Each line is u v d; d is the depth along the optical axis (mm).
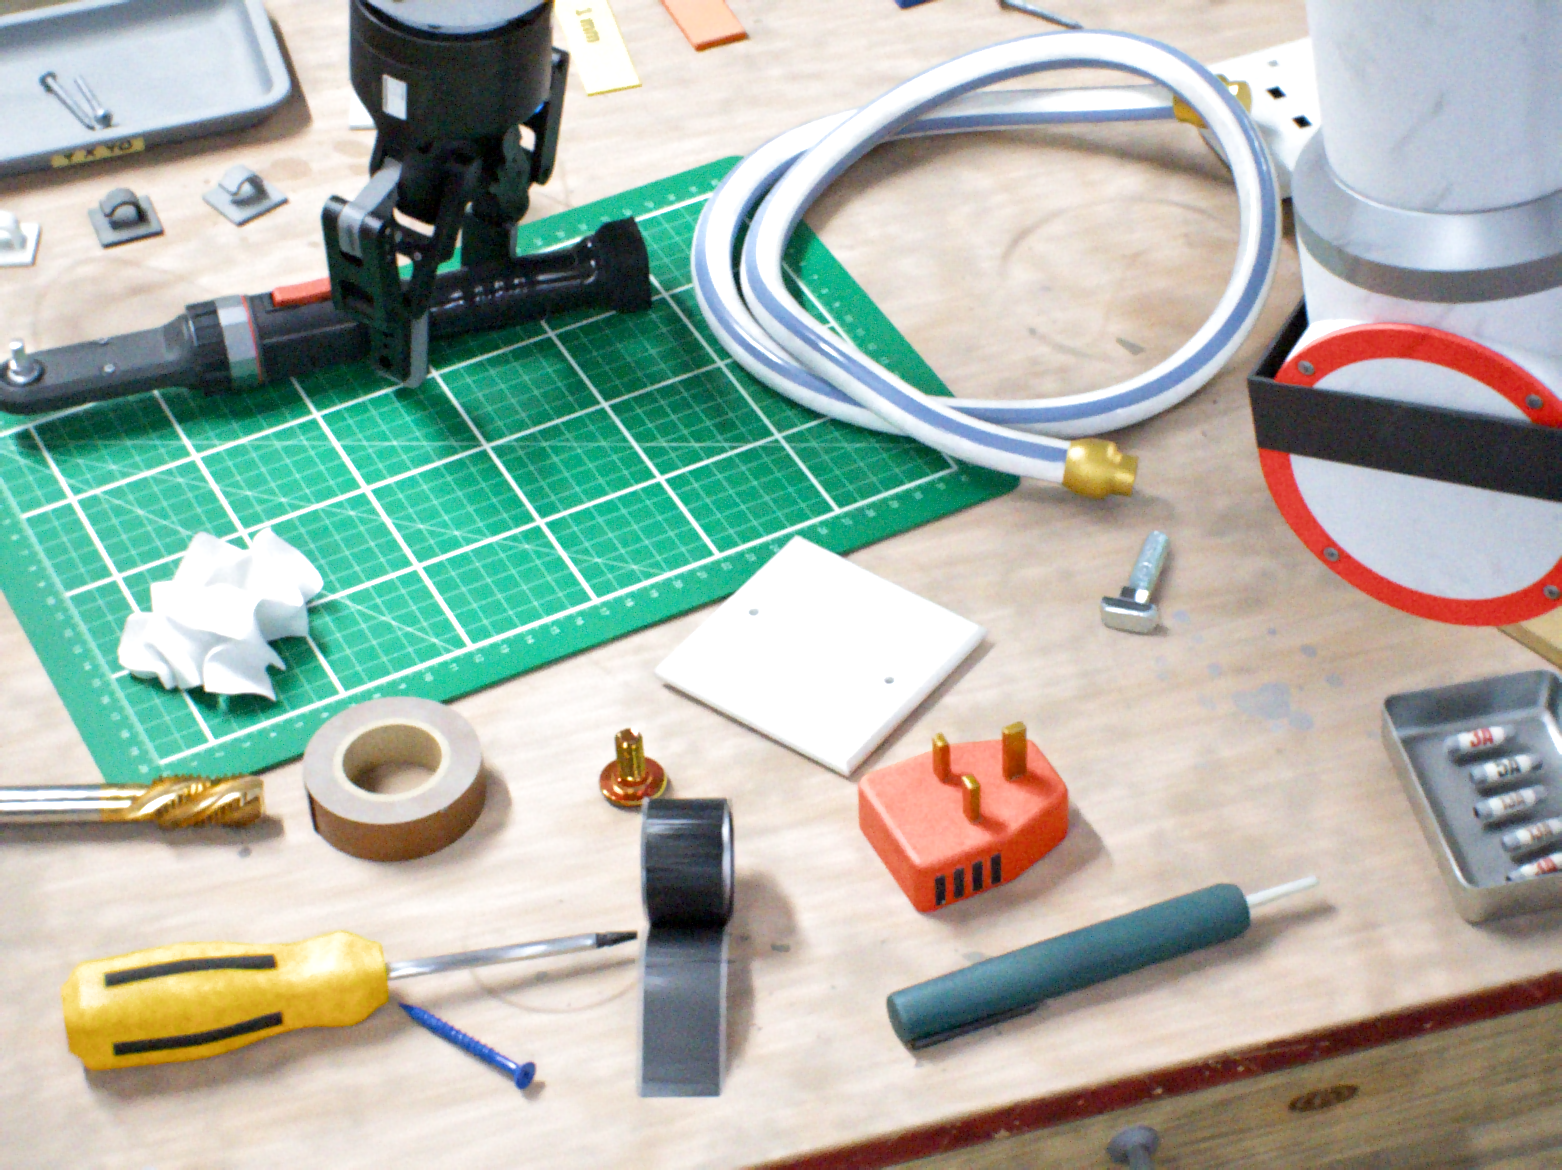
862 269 1604
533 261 1563
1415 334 1215
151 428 1544
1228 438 1518
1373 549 1280
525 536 1489
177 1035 1291
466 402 1548
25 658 1455
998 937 1335
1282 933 1331
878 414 1501
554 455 1522
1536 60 1169
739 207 1611
